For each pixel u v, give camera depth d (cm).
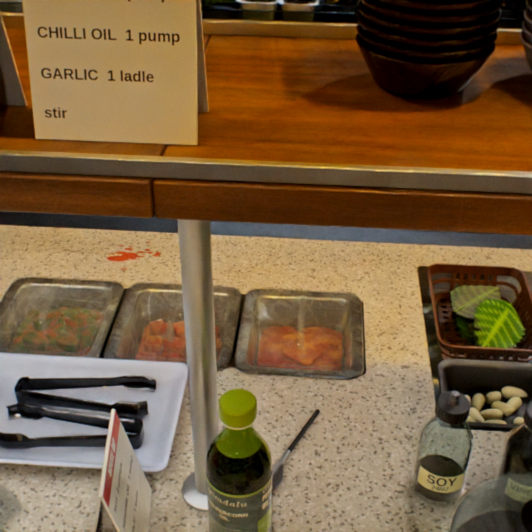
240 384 97.4
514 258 120.5
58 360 97.7
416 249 122.3
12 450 87.7
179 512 81.7
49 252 120.6
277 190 47.0
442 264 117.1
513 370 101.1
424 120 54.6
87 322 111.7
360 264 118.8
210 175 47.1
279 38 67.9
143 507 79.8
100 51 49.0
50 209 48.9
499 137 52.5
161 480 85.1
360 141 51.8
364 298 111.9
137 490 78.9
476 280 117.5
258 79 60.3
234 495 70.3
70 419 90.7
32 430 90.1
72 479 85.1
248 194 47.3
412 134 52.7
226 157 49.7
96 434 89.8
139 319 112.6
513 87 59.5
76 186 47.8
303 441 89.9
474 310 109.2
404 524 80.8
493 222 47.2
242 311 114.4
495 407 98.5
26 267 117.3
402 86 56.3
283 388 96.9
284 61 63.5
